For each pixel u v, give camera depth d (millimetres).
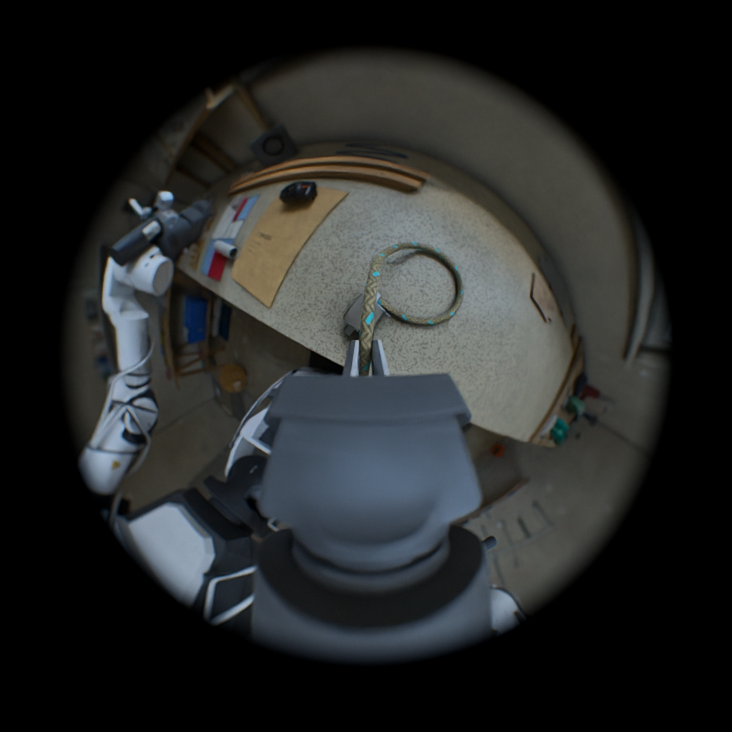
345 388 57
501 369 205
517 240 119
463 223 142
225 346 1181
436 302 193
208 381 1304
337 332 220
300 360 1099
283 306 217
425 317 201
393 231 168
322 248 186
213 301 926
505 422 237
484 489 909
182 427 620
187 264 196
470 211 128
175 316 520
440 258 172
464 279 176
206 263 197
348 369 83
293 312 218
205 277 211
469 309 188
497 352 198
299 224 169
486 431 1132
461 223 143
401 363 223
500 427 242
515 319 174
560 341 147
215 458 759
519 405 220
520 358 191
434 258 174
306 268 197
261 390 1252
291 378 60
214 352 1015
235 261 197
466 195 114
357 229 172
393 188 137
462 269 171
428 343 211
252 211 156
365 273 193
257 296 212
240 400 1387
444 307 193
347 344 224
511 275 152
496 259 151
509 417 232
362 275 194
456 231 151
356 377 62
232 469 141
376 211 159
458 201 125
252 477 145
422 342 211
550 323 149
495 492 716
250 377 1230
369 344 111
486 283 170
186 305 589
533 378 196
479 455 1247
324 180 136
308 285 204
